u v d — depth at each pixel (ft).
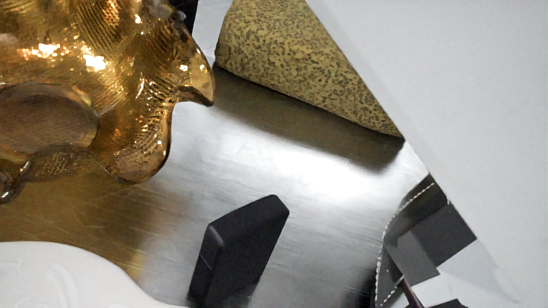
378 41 0.261
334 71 1.258
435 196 0.832
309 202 1.177
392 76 0.264
